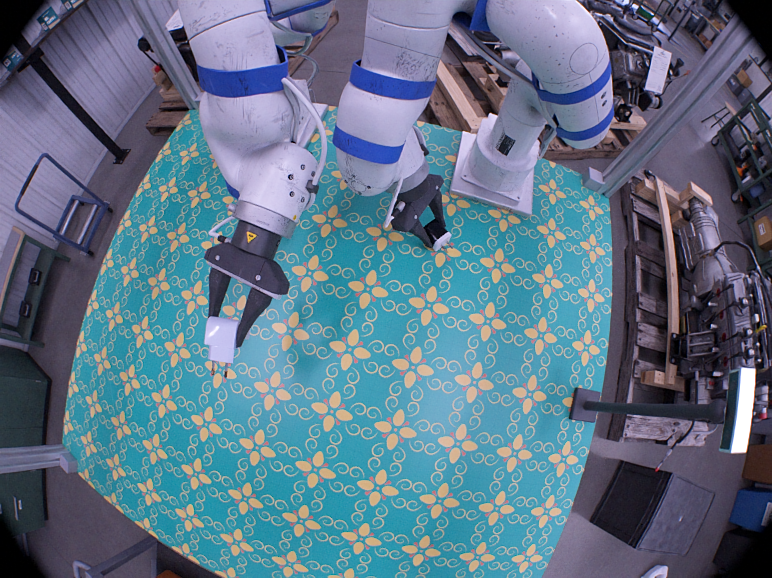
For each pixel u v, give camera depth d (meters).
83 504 1.052
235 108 0.231
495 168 0.506
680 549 0.681
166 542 0.384
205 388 0.480
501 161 0.501
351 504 0.434
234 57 0.196
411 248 0.552
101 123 1.603
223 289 0.349
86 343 0.491
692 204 1.273
